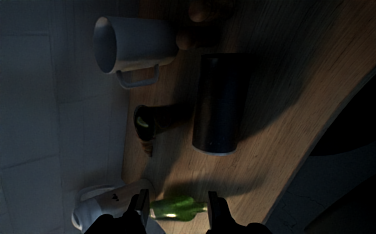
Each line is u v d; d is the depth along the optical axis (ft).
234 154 2.031
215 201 0.650
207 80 1.672
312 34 1.448
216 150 1.814
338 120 3.466
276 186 1.807
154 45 2.081
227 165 2.115
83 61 2.616
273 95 1.672
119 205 2.900
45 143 2.894
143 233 0.524
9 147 2.688
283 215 4.445
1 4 2.027
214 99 1.680
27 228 3.467
